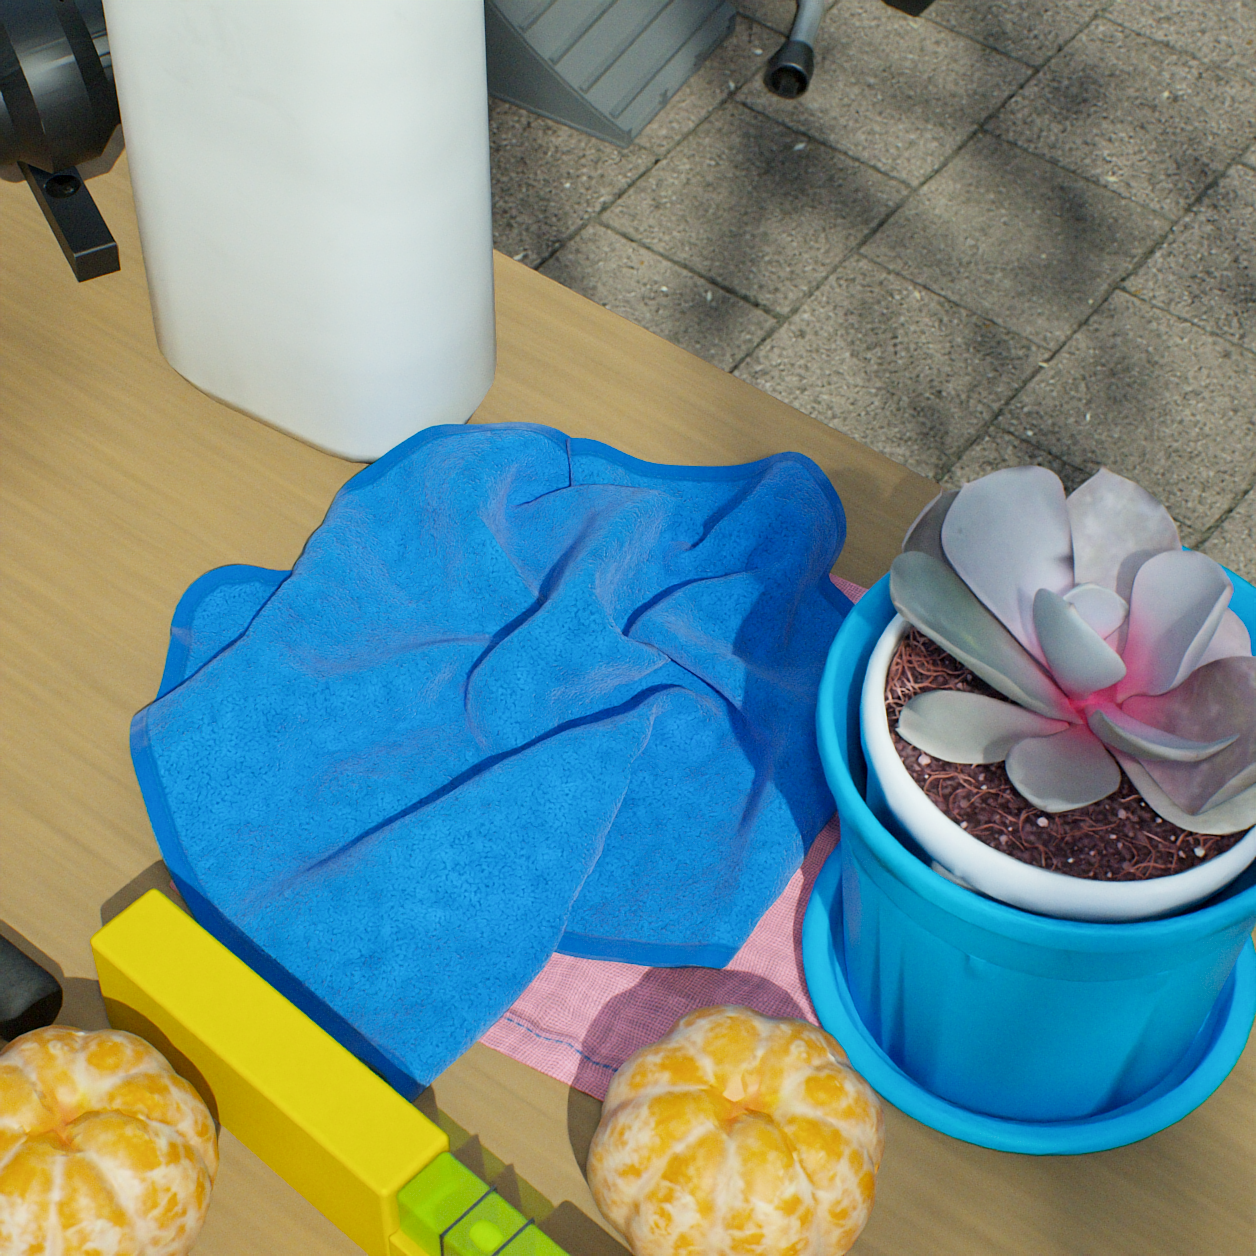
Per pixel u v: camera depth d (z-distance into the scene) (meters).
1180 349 1.979
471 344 0.843
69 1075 0.669
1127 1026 0.683
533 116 2.127
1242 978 0.741
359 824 0.777
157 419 0.879
